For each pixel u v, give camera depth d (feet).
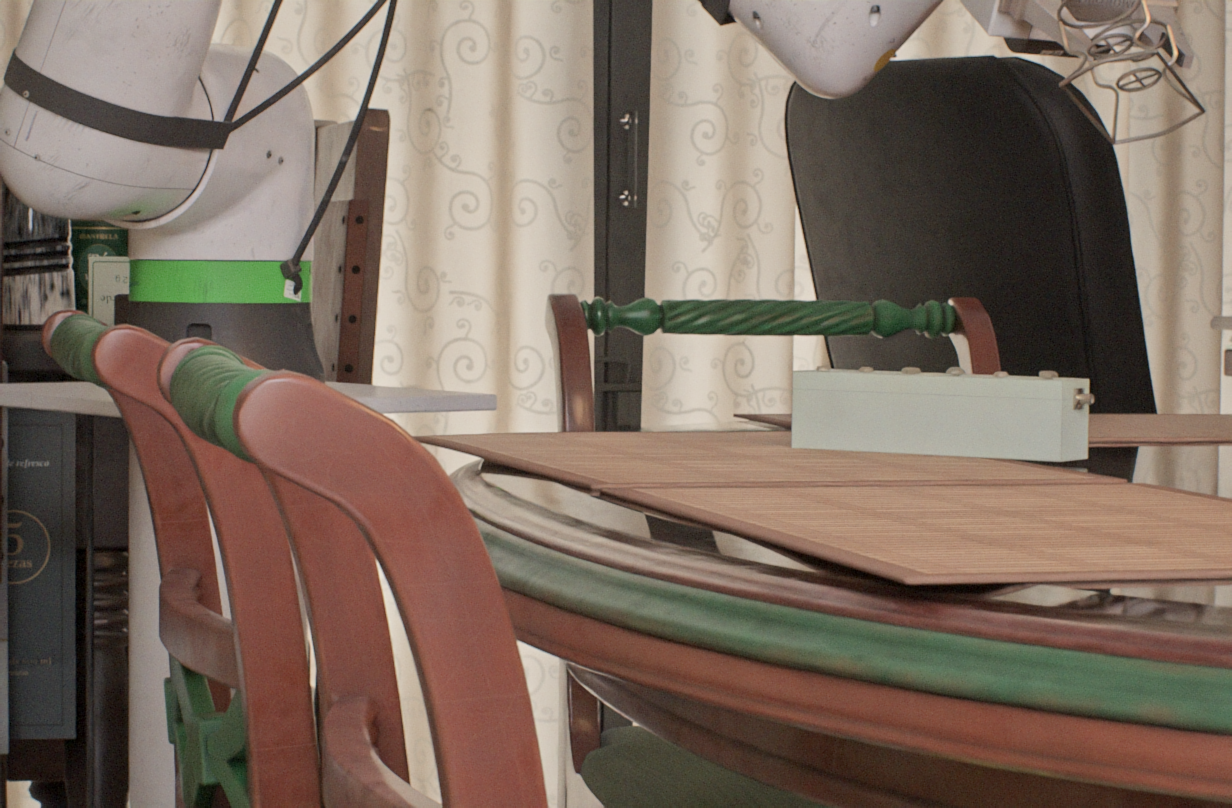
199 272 7.660
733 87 13.207
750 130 13.123
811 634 4.117
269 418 3.737
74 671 9.301
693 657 4.321
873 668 3.960
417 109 12.979
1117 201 10.416
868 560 4.233
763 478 5.696
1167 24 6.414
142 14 7.066
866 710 3.976
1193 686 3.625
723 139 13.264
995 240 10.585
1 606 8.977
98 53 7.075
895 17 7.052
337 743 4.564
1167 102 13.726
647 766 8.703
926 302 9.938
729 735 4.855
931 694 3.892
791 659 4.096
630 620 4.474
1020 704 3.766
